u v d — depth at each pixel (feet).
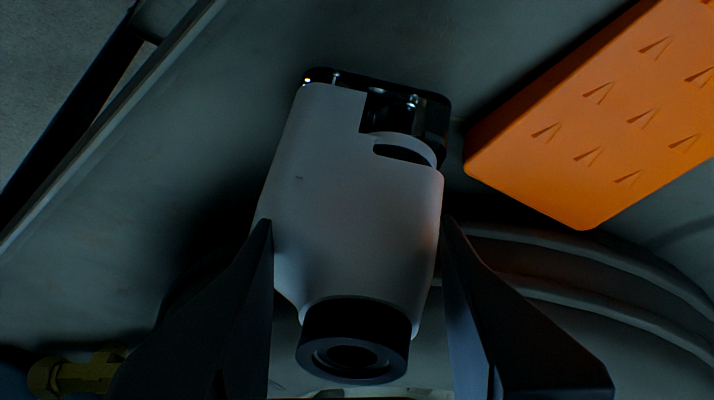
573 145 0.888
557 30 0.834
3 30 4.014
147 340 0.565
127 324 1.453
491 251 0.943
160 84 0.961
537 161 0.907
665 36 0.786
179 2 3.052
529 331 0.562
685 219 1.040
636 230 1.070
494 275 0.630
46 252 1.296
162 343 0.561
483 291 0.610
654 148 0.885
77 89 2.690
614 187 0.929
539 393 0.507
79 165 1.040
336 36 0.876
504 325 0.569
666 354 0.915
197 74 0.946
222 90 0.962
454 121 0.954
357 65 0.905
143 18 3.136
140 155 1.075
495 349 0.544
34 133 4.608
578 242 0.964
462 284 0.622
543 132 0.874
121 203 1.166
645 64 0.810
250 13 0.866
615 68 0.815
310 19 0.862
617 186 0.927
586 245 0.964
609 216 0.962
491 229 0.955
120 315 1.430
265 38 0.890
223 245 1.116
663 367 0.908
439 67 0.892
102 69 2.967
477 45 0.862
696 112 0.848
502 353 0.540
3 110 4.485
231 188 1.107
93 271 1.324
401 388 1.158
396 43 0.873
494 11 0.825
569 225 0.976
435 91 0.921
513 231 0.955
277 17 0.865
